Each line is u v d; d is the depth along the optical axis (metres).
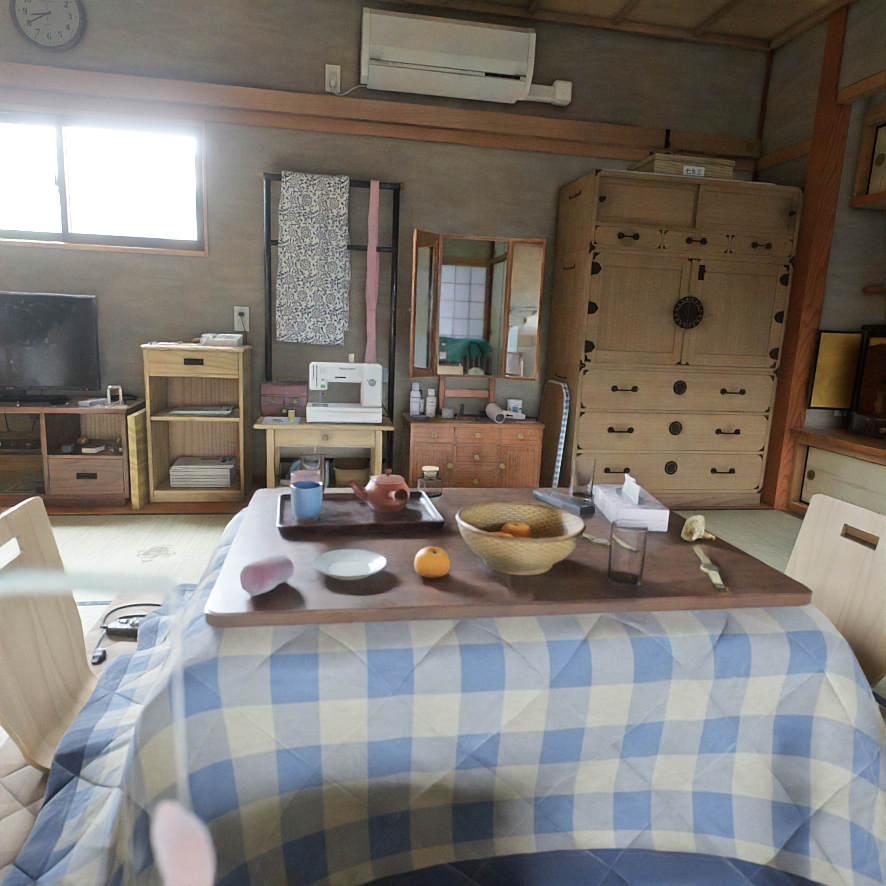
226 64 3.024
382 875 0.987
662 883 1.013
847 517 1.636
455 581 1.133
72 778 1.133
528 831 1.063
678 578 1.191
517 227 3.395
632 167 3.258
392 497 1.442
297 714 0.946
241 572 1.033
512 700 0.995
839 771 1.031
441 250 3.211
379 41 2.912
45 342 2.902
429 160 3.257
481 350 3.344
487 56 3.000
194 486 3.079
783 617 1.122
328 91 3.112
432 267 3.190
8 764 1.232
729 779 1.098
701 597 1.114
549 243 3.439
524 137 3.301
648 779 1.093
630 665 1.022
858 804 1.027
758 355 3.234
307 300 3.188
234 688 0.917
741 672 1.061
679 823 1.087
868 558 1.553
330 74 3.097
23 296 2.843
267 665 0.933
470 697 0.981
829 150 3.041
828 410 3.309
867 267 3.191
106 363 3.187
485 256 3.255
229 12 2.985
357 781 0.990
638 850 1.060
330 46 3.082
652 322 3.107
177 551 2.394
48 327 2.894
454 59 2.982
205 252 3.158
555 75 3.280
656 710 1.049
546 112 3.307
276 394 3.060
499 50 3.004
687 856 1.053
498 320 3.329
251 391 3.329
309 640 0.975
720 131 3.477
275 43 3.041
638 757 1.072
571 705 1.014
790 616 1.125
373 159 3.212
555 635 1.027
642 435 3.208
